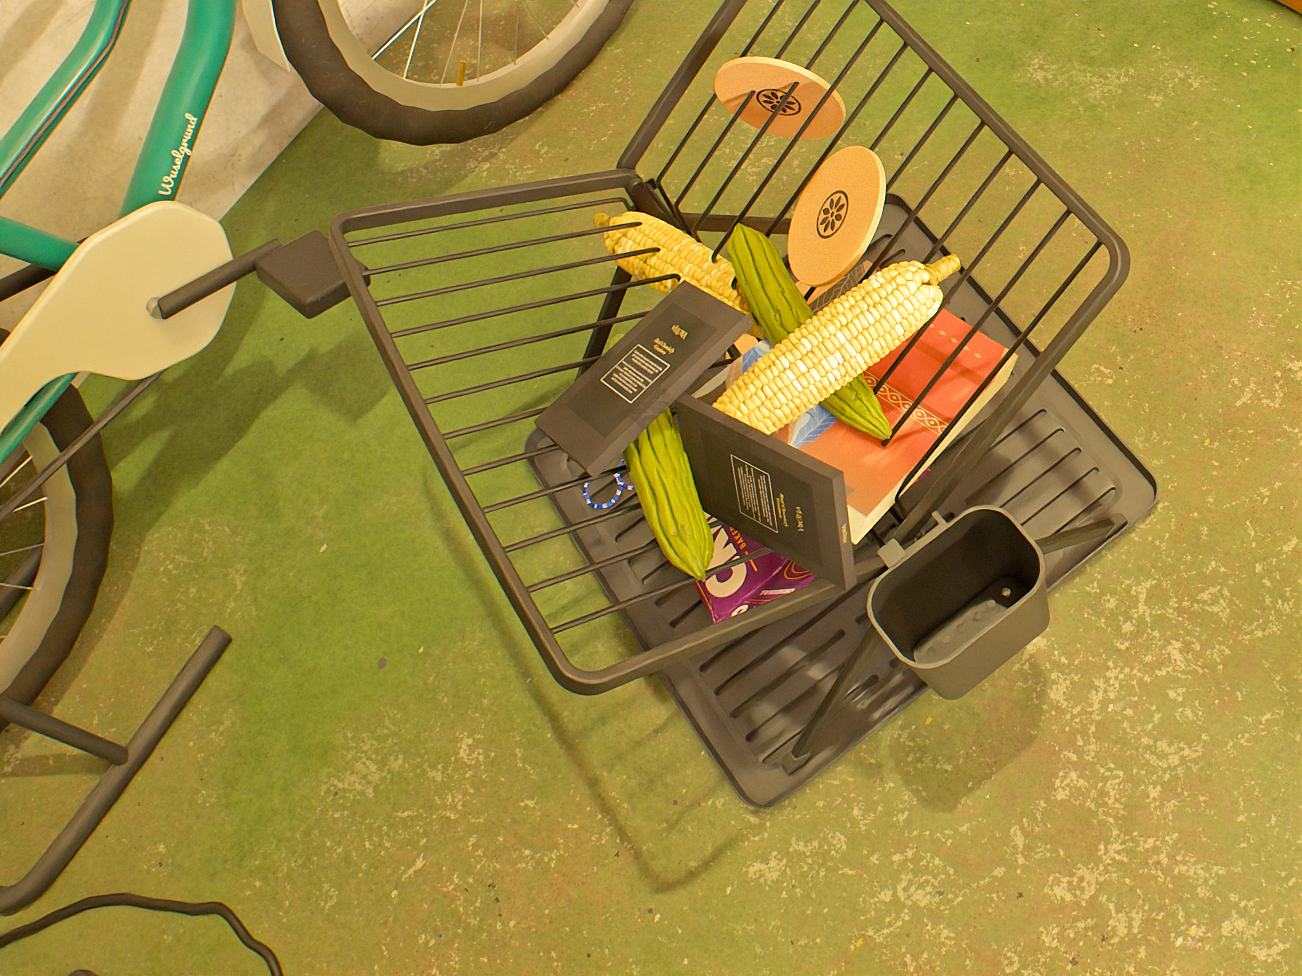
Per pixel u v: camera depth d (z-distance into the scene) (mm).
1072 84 1345
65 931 870
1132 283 1221
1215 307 1208
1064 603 1060
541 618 642
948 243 1243
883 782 980
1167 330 1195
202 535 1067
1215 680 1027
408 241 1243
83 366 855
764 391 756
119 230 848
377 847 930
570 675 626
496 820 949
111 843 910
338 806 945
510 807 956
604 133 1314
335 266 985
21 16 948
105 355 872
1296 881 943
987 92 1340
